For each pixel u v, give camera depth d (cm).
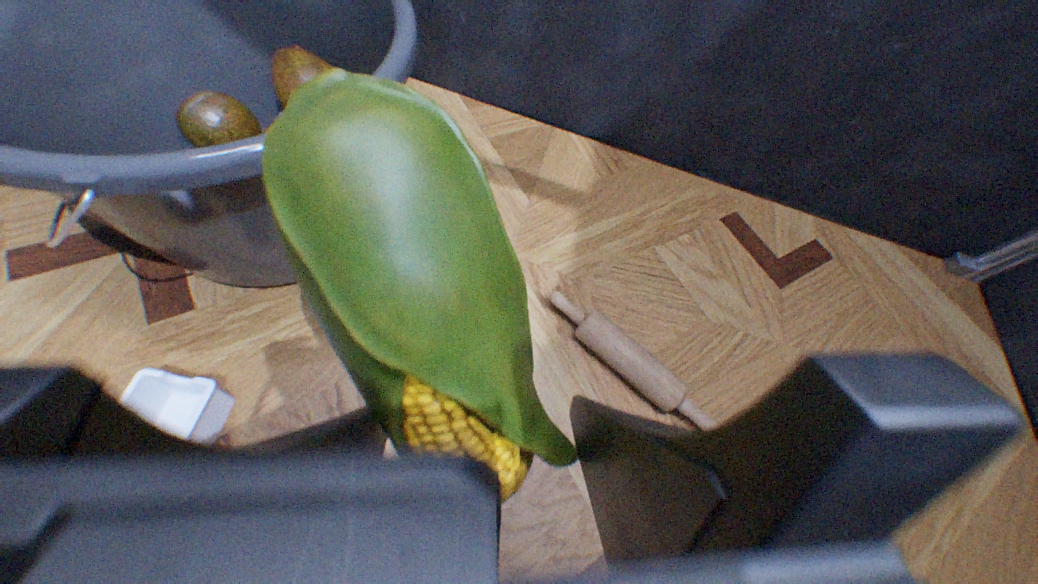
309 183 8.6
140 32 39.8
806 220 67.4
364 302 9.0
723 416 47.8
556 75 59.8
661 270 56.5
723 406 48.4
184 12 41.1
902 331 59.7
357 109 8.9
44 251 42.0
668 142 63.6
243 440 37.5
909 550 44.5
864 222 68.1
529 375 12.6
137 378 33.8
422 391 10.1
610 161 65.1
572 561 37.9
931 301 63.9
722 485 6.4
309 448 8.4
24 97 32.9
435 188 9.4
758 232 63.8
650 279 55.4
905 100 51.6
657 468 8.4
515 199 57.5
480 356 10.4
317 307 10.0
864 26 45.7
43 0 33.7
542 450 12.4
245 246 34.1
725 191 66.9
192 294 42.8
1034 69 45.4
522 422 11.9
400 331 9.3
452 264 9.7
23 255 41.5
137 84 41.4
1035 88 46.6
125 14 38.4
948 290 65.9
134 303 41.3
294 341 42.5
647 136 64.1
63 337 38.7
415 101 9.7
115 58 39.2
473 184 10.4
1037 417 56.3
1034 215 59.5
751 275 59.2
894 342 58.4
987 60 46.1
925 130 54.0
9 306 39.0
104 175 21.6
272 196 8.9
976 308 65.1
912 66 48.4
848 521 5.2
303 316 44.0
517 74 61.4
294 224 8.9
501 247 11.2
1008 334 61.8
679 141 63.2
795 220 66.9
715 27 49.0
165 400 37.2
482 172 10.5
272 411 39.1
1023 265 63.6
